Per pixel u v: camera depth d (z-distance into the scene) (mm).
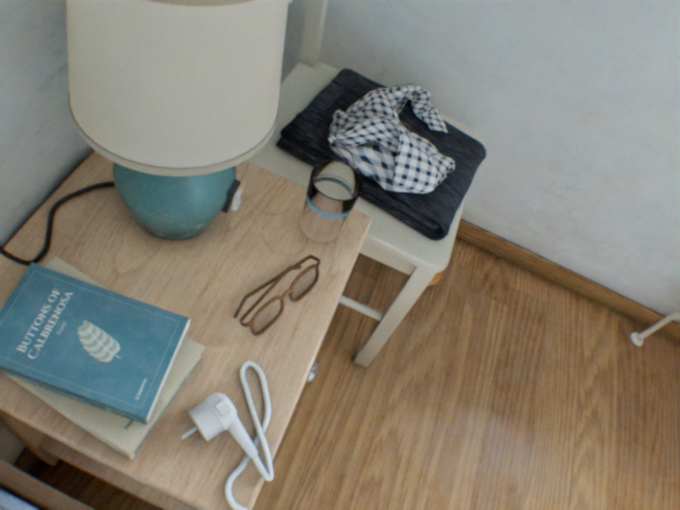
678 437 1359
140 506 944
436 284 1442
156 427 512
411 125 1001
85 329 501
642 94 1055
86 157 710
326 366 1218
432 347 1323
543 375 1362
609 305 1558
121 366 491
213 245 653
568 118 1165
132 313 524
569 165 1258
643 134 1123
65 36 545
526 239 1494
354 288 1364
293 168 920
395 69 1227
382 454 1131
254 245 670
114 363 490
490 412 1259
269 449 530
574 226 1396
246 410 547
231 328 596
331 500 1047
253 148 502
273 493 1026
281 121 981
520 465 1197
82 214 627
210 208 591
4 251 530
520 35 1060
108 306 521
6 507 444
